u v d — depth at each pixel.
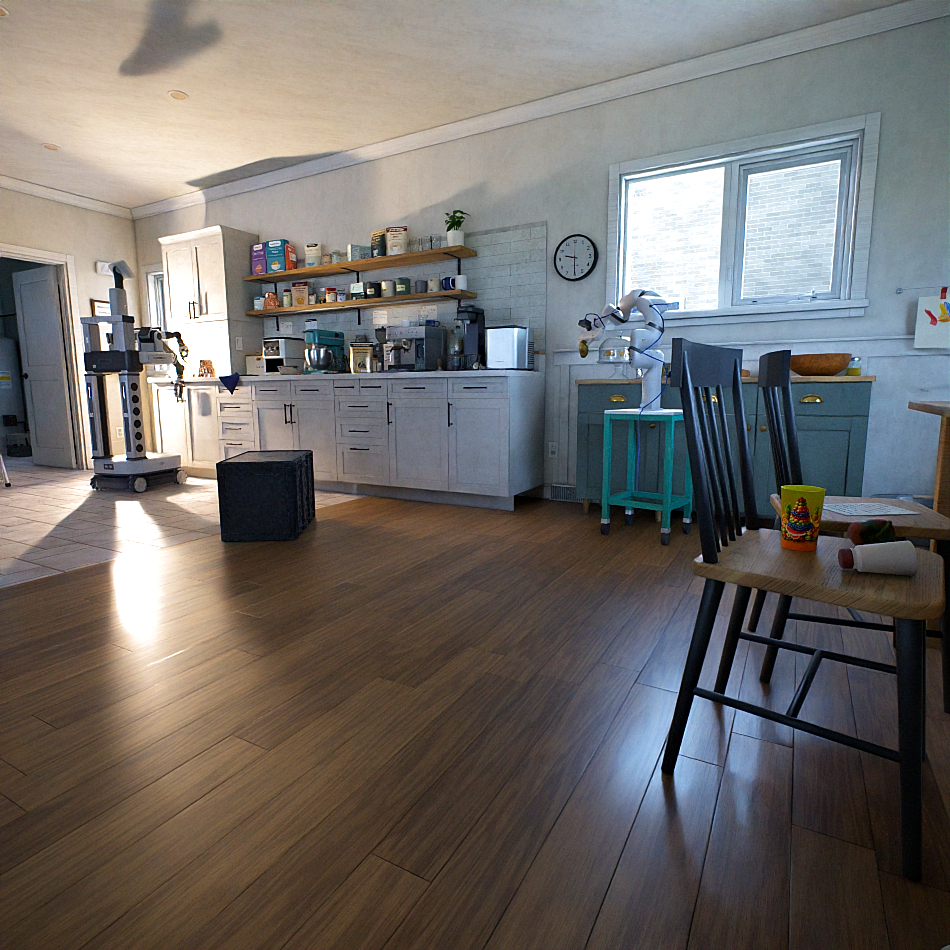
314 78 3.589
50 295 5.783
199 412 5.173
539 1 2.888
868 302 3.179
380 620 2.026
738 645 1.812
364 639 1.872
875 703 1.476
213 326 5.224
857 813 1.096
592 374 3.983
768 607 2.123
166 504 4.120
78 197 5.704
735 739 1.328
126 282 6.210
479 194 4.227
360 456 4.321
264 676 1.634
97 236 5.929
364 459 4.306
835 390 2.922
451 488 3.951
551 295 4.056
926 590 0.962
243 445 4.930
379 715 1.435
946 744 1.305
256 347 5.410
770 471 3.119
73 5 2.896
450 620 2.022
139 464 4.571
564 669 1.664
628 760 1.256
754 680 1.595
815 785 1.173
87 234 5.846
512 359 3.759
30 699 1.520
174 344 5.539
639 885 0.940
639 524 3.428
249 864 0.986
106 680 1.617
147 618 2.056
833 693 1.525
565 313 4.023
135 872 0.971
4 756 1.283
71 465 5.992
